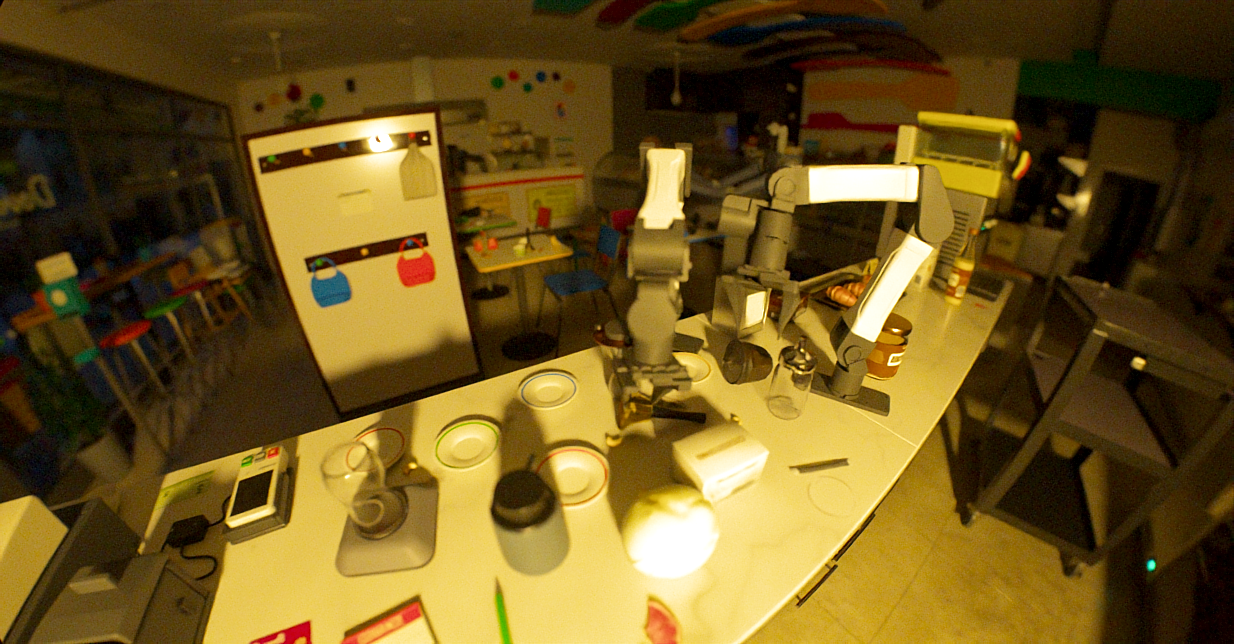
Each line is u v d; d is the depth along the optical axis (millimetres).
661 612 332
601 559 394
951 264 1209
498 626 313
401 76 4903
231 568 301
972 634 780
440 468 511
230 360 2243
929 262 1131
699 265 4323
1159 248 2276
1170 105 1679
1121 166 2815
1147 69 1739
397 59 4607
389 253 1577
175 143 14583
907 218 500
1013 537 1050
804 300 976
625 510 460
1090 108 3338
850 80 5205
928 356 779
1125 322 654
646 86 7282
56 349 900
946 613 871
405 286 1654
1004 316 2127
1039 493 1029
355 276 1534
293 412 1845
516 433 591
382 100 4907
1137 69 1845
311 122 1173
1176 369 518
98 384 1802
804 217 3960
